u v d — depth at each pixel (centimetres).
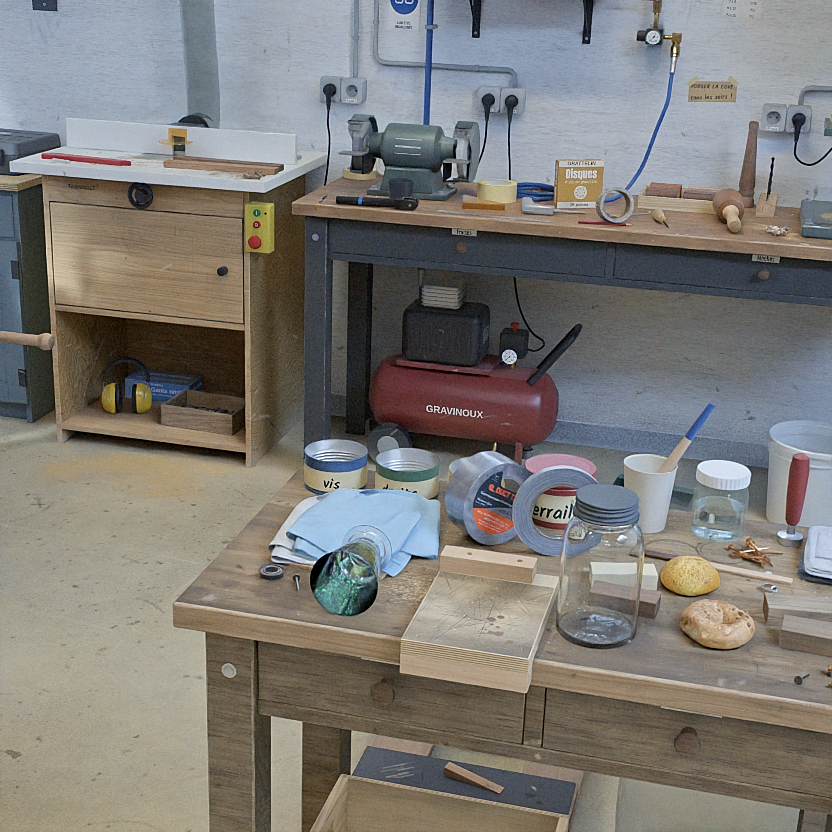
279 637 165.5
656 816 262.6
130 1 443.2
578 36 411.0
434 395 419.7
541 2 410.6
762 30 397.4
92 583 346.5
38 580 347.0
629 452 447.1
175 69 446.7
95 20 448.3
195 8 438.4
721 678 155.0
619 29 407.4
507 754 167.5
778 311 422.1
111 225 408.5
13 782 266.0
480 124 427.0
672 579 173.8
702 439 440.3
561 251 374.4
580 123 419.1
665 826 259.8
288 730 286.4
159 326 469.6
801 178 407.8
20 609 332.3
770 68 400.1
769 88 402.0
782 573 181.3
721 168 412.7
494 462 183.2
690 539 190.6
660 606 171.2
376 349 460.3
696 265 366.2
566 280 376.6
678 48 398.3
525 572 171.6
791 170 407.8
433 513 190.1
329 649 164.2
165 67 447.3
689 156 414.0
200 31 440.4
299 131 442.7
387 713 170.0
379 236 386.3
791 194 410.0
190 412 432.0
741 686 153.5
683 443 188.6
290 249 434.7
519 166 428.1
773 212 386.8
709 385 435.1
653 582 174.9
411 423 425.6
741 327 426.6
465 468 184.3
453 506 184.1
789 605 167.4
